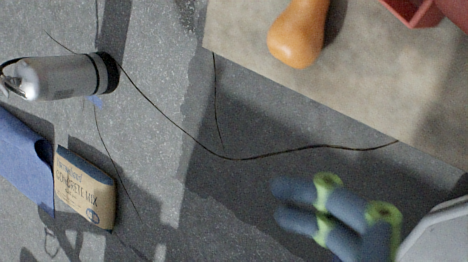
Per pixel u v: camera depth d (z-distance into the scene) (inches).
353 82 22.73
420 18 17.51
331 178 10.04
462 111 19.99
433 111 20.74
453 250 44.11
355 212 9.31
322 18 21.67
